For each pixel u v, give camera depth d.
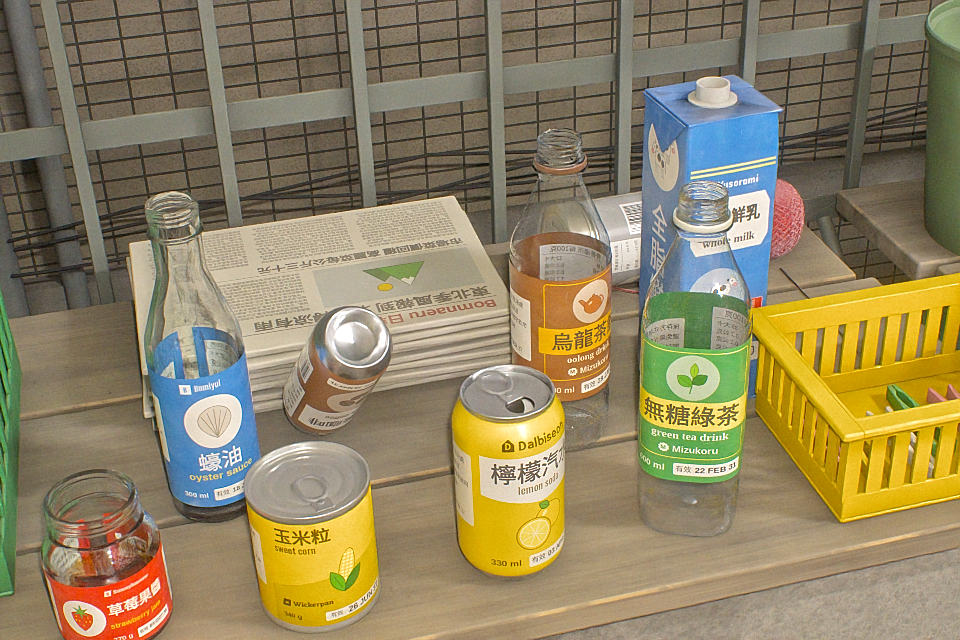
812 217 1.342
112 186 3.414
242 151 3.455
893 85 3.847
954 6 1.185
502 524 0.818
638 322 1.099
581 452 0.957
